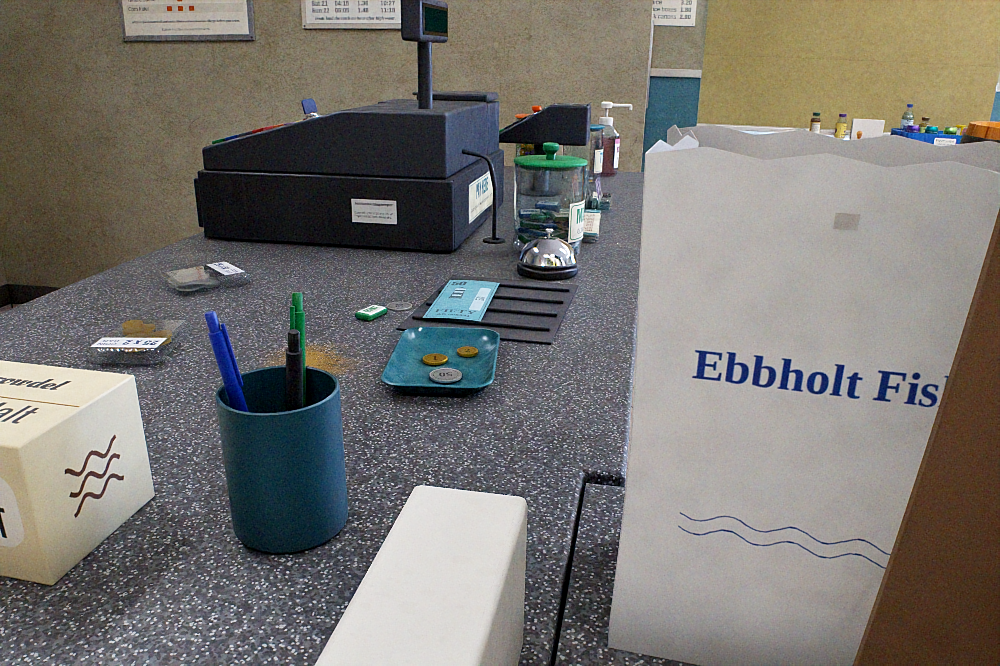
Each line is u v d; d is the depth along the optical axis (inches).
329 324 33.23
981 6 155.68
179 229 132.42
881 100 165.73
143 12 119.51
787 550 13.58
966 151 14.33
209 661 14.72
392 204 44.40
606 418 25.12
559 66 111.65
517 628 14.09
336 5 113.80
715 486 13.62
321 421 17.28
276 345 30.77
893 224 11.30
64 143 130.79
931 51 160.52
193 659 14.75
